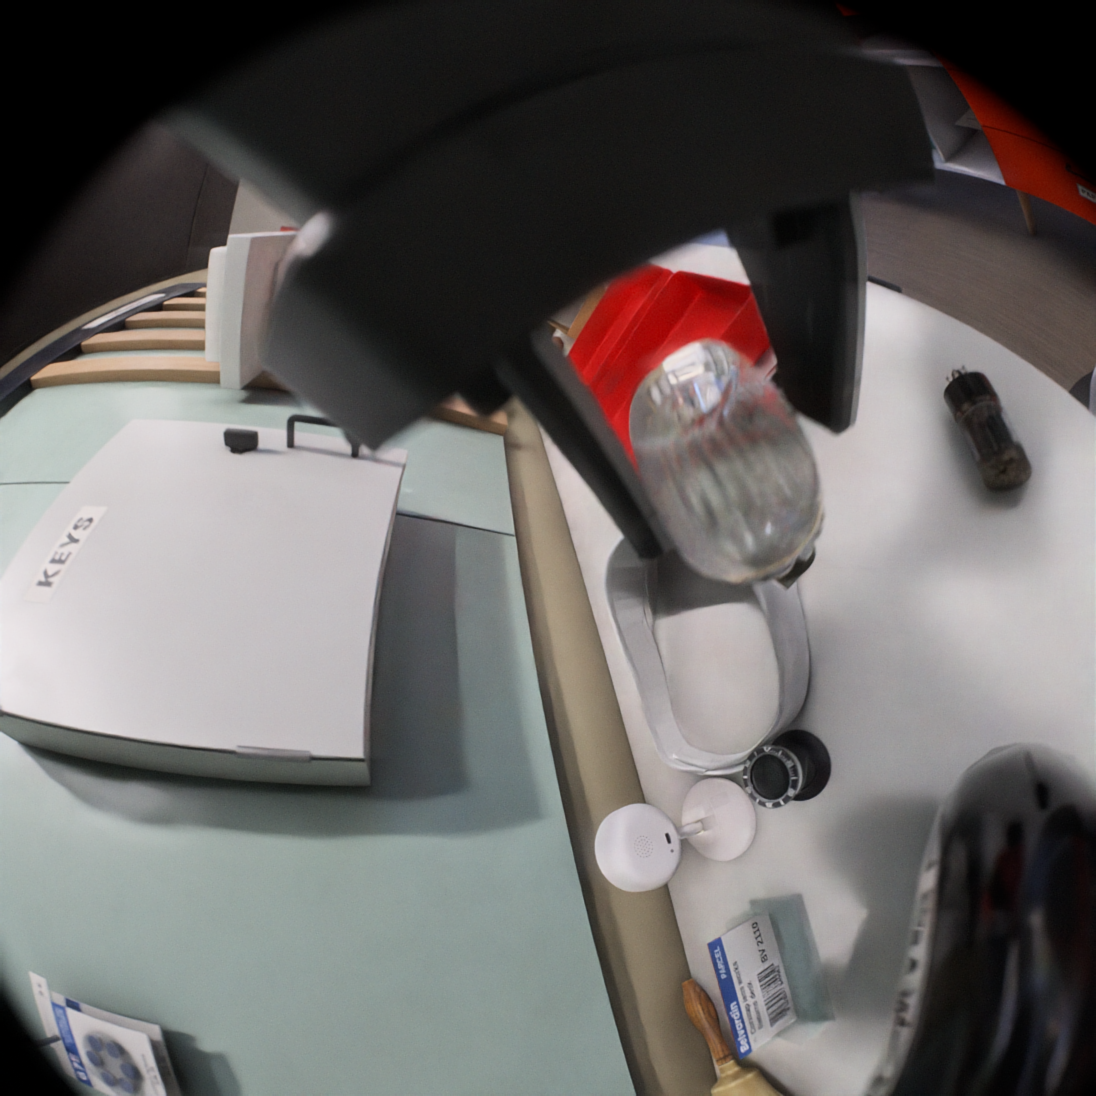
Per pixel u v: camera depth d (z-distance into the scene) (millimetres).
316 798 185
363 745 159
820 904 170
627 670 382
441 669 289
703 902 253
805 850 191
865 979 125
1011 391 85
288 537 191
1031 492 89
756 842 225
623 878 194
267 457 209
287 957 118
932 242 408
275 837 156
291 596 174
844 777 180
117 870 75
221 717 121
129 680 94
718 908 239
